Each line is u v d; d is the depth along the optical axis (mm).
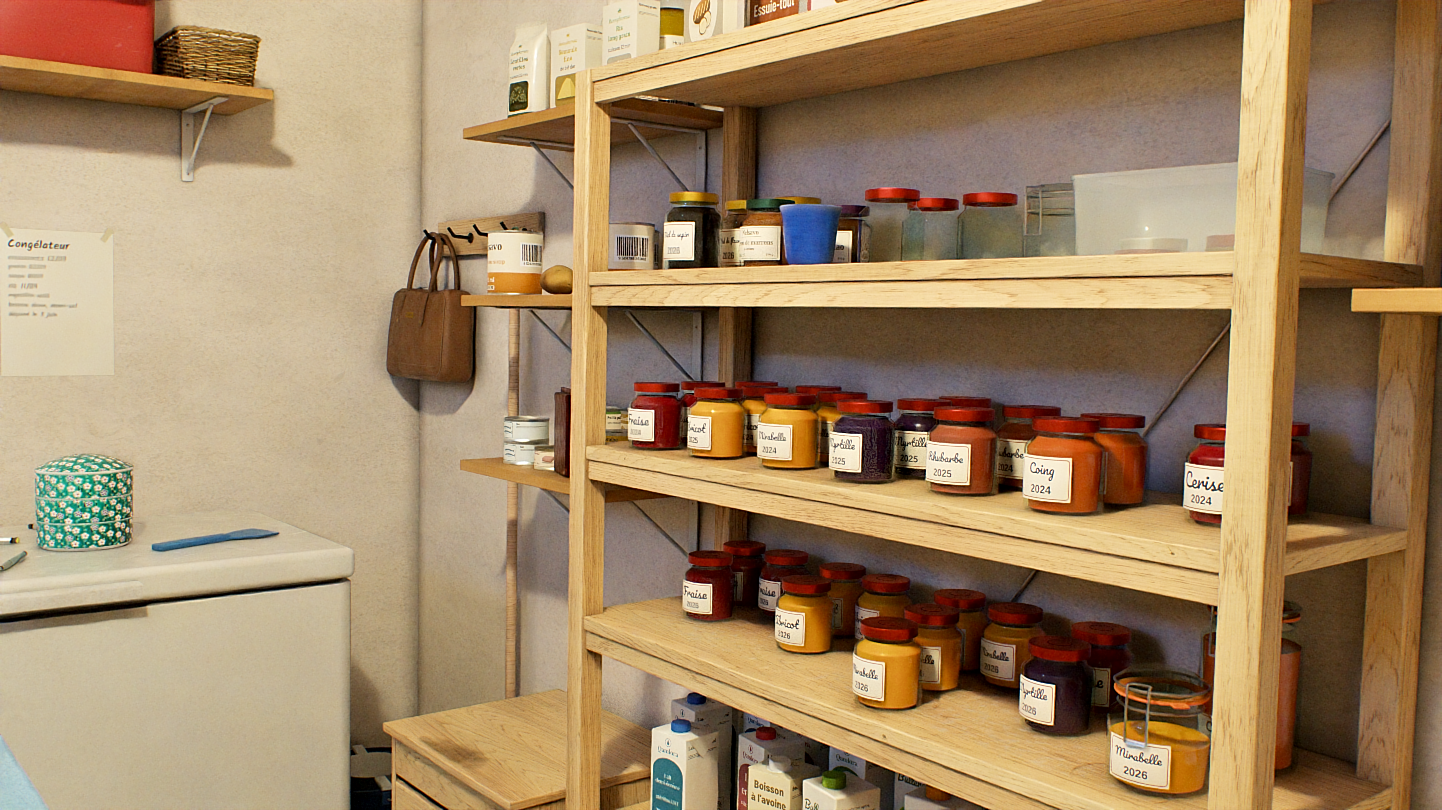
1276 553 1068
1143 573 1153
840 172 1911
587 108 1851
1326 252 1337
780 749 1767
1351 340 1318
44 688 2003
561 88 2232
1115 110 1534
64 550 2212
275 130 2818
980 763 1303
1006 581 1681
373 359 2997
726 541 2073
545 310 2600
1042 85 1617
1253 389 1057
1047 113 1612
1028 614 1548
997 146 1676
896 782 1704
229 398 2792
